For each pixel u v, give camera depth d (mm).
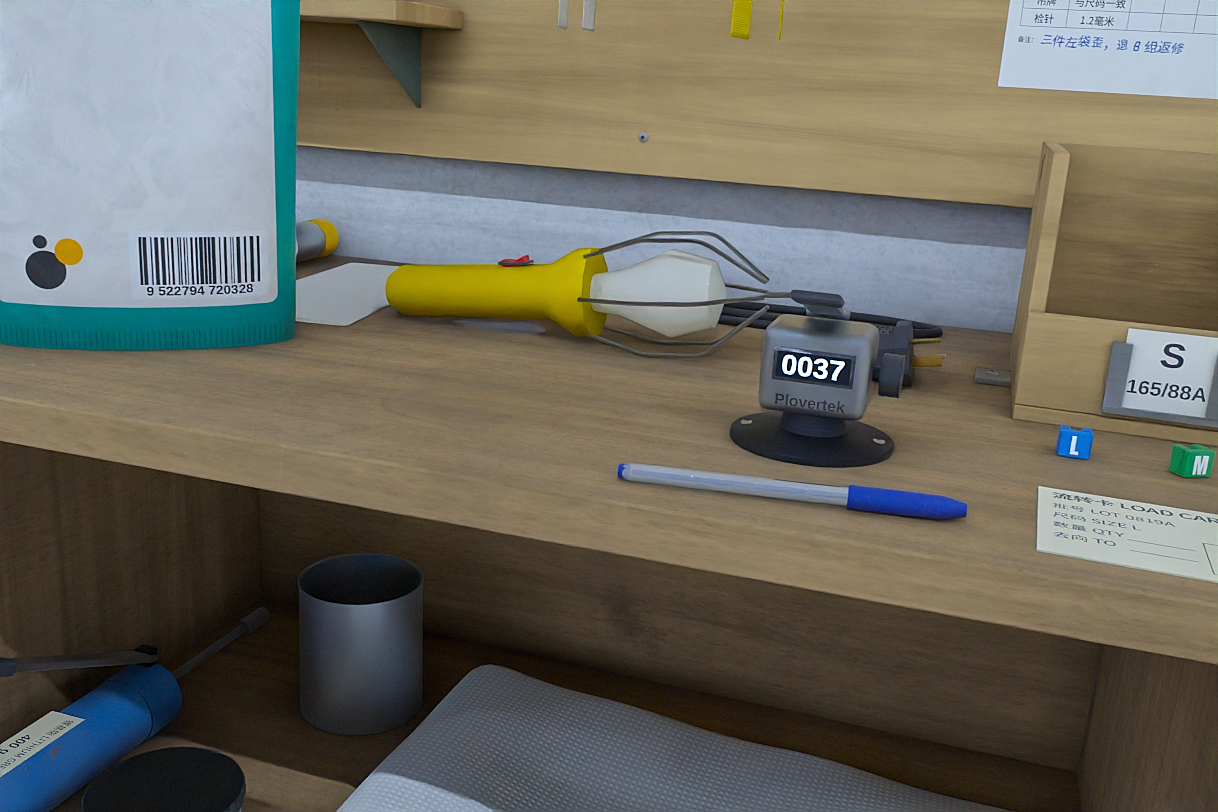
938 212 905
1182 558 467
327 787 888
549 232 1009
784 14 866
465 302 787
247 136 686
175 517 1040
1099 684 920
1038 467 575
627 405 640
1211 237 767
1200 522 509
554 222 1006
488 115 958
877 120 864
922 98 851
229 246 694
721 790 892
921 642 984
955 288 915
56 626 917
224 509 1109
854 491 496
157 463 565
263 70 684
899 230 918
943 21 833
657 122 916
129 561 989
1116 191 778
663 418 619
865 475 547
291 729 962
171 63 659
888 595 466
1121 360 629
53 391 600
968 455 587
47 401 583
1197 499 542
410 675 974
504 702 950
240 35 674
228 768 798
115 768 790
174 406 587
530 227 1014
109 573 967
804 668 1024
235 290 703
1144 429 638
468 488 514
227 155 682
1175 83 797
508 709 940
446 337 774
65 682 935
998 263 901
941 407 675
